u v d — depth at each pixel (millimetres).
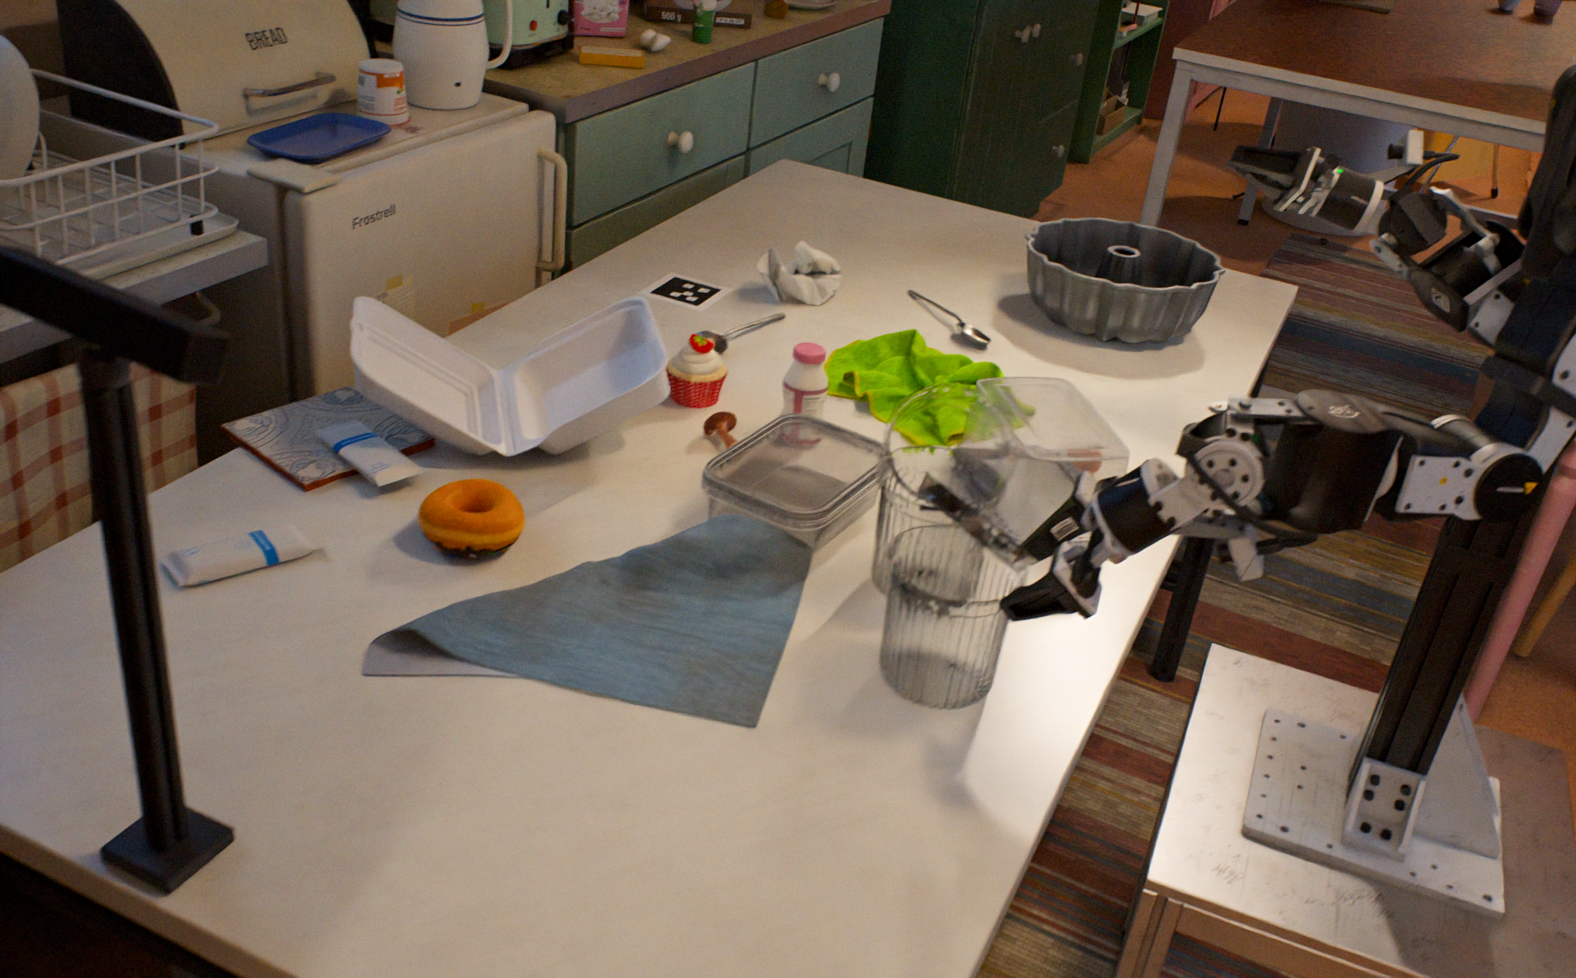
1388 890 1433
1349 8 3507
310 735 1091
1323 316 4140
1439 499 1082
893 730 1171
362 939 930
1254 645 2641
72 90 1760
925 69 3611
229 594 1233
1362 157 4671
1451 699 1421
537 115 2001
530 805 1052
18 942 1787
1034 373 1808
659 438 1556
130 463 831
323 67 1893
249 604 1224
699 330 1813
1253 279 2195
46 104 1811
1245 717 1654
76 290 775
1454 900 1422
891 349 1762
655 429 1573
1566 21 3687
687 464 1514
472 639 1204
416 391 1511
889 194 2362
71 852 967
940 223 2264
